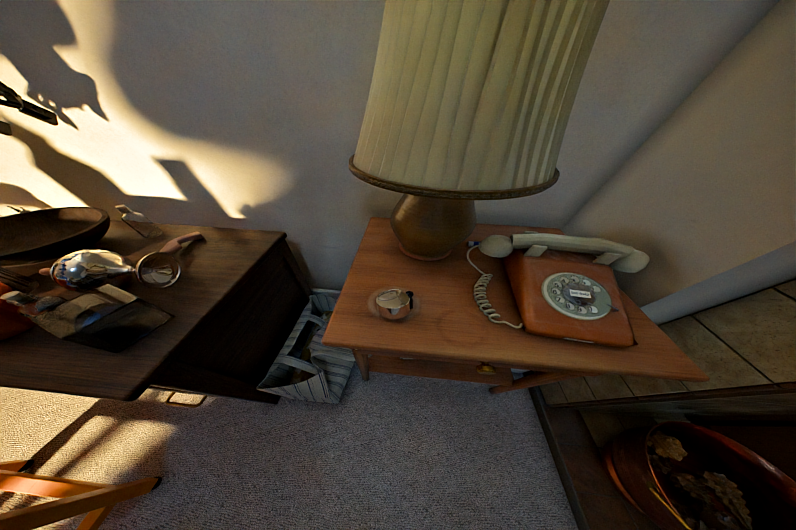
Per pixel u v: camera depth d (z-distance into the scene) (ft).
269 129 1.443
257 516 1.647
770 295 0.957
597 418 2.088
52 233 1.673
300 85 1.232
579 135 1.302
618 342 0.911
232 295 1.361
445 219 1.076
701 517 1.405
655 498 1.356
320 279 2.987
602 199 1.527
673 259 1.088
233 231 1.864
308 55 1.126
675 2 0.888
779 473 1.389
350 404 2.245
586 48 0.564
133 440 1.980
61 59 1.239
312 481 1.800
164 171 1.792
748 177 0.882
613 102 1.163
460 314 1.082
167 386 1.068
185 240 1.662
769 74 0.862
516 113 0.605
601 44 0.999
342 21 1.018
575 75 0.605
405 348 0.934
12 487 1.481
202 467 1.851
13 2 1.070
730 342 1.052
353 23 1.019
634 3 0.899
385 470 1.861
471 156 0.659
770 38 0.872
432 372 2.003
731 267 0.895
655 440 1.693
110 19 1.086
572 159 1.416
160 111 1.416
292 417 2.145
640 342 0.981
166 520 1.622
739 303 1.040
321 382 1.811
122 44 1.160
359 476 1.829
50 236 1.658
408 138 0.687
